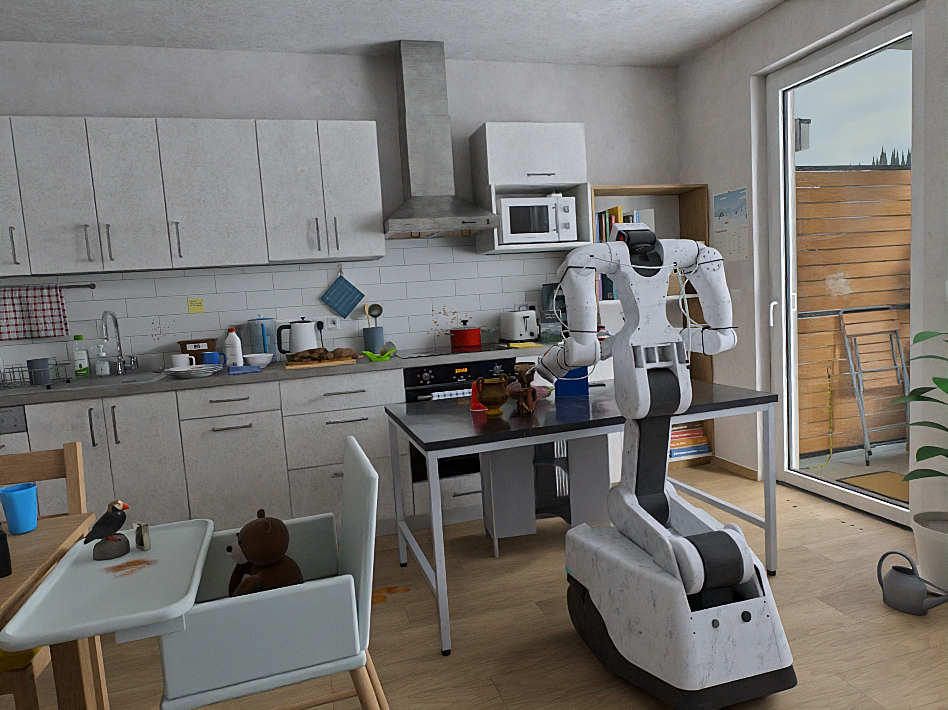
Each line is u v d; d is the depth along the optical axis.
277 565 1.193
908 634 2.031
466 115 3.677
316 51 3.388
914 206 2.670
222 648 1.025
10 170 2.787
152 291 3.277
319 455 3.004
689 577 1.715
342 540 1.379
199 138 2.991
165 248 2.988
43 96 3.079
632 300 1.962
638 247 1.965
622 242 1.970
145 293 3.268
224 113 3.312
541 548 2.898
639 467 2.034
